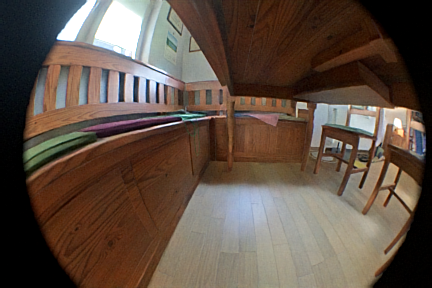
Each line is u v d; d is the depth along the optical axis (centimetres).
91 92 29.2
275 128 106.8
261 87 79.0
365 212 30.1
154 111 86.5
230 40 26.1
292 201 60.7
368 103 22.4
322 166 102.4
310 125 81.9
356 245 18.4
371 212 28.7
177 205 49.7
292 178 85.9
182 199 55.7
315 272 18.6
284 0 7.6
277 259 29.4
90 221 9.7
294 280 18.9
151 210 30.2
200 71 142.7
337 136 61.5
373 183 51.9
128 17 34.0
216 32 12.4
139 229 23.1
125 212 19.8
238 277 24.5
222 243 39.0
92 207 11.2
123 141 18.8
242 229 45.9
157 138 36.1
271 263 28.3
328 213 44.7
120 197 19.3
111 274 7.5
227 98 82.8
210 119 102.9
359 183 60.3
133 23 43.6
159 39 77.3
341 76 21.8
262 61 39.7
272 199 64.7
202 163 94.1
